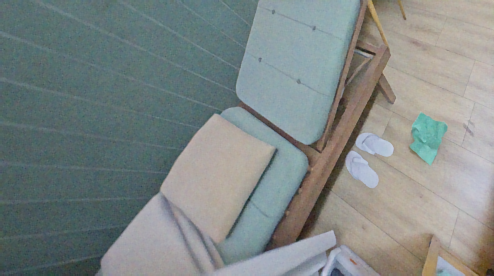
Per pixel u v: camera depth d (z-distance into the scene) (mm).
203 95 694
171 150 658
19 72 407
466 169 823
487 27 1105
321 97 576
